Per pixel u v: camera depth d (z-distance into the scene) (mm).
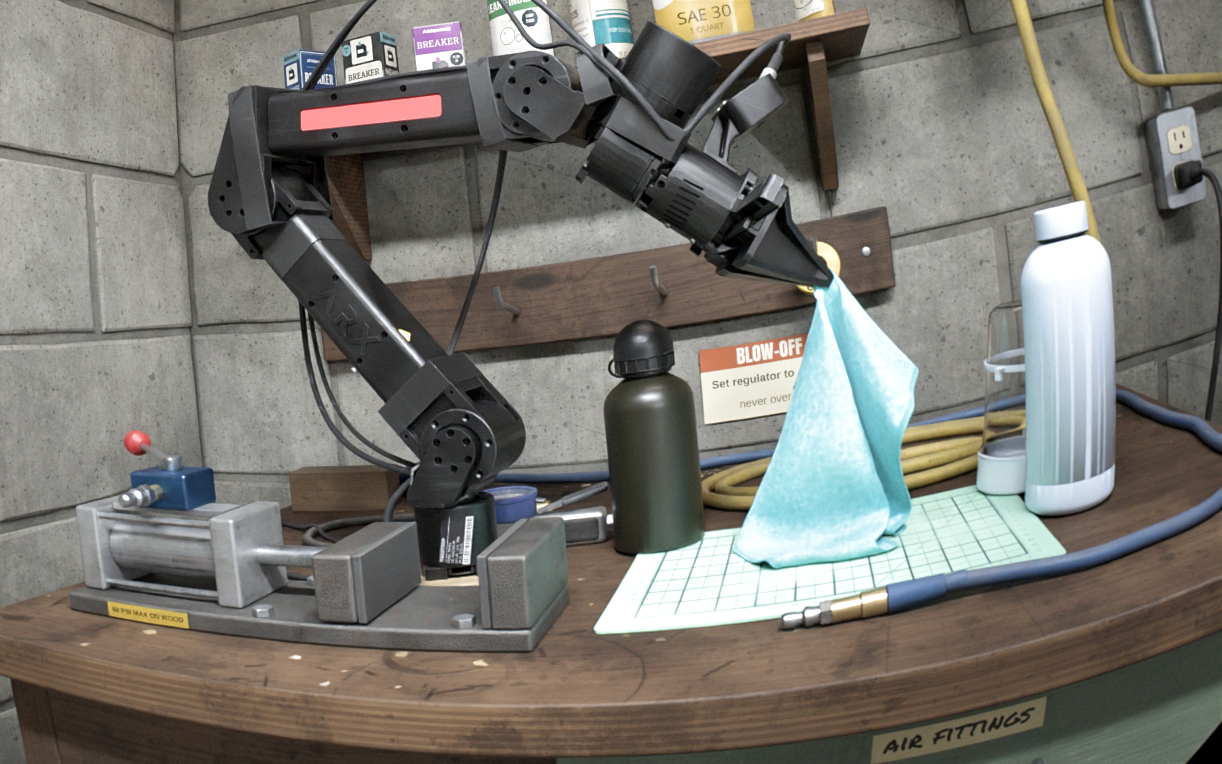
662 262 1043
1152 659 291
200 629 578
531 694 427
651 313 1034
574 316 1069
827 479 583
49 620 592
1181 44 839
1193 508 348
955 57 968
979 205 921
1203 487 389
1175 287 785
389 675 480
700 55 651
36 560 909
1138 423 586
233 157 798
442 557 651
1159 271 800
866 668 357
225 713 475
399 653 518
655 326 723
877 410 568
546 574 539
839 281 633
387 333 727
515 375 1102
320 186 852
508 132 705
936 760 331
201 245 1311
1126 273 820
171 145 1338
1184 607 277
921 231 948
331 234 790
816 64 911
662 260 1043
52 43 1150
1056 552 403
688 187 646
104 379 1098
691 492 667
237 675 492
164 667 505
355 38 1157
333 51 861
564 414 1067
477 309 1117
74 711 547
